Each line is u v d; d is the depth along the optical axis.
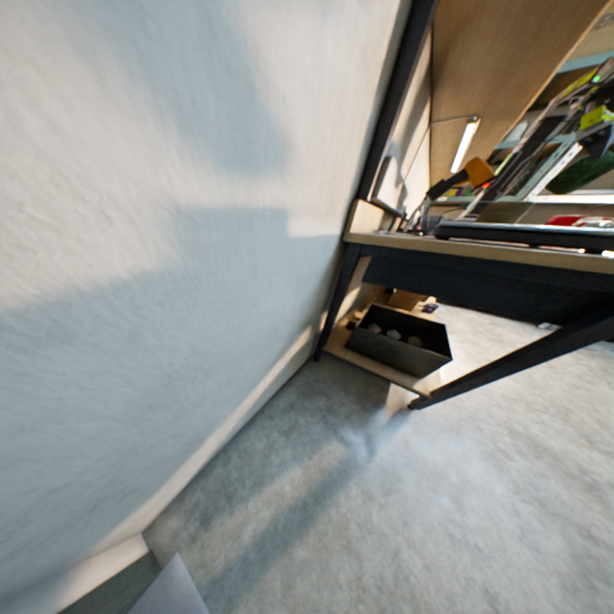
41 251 0.104
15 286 0.103
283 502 0.484
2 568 0.187
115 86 0.095
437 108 0.481
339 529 0.448
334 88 0.206
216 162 0.151
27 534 0.190
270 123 0.169
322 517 0.465
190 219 0.157
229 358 0.330
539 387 0.935
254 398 0.583
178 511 0.456
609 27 0.824
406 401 0.800
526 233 0.310
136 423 0.231
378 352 0.759
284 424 0.671
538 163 1.315
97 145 0.100
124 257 0.135
